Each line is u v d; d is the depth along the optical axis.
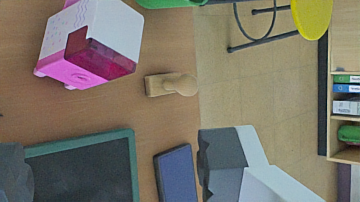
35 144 0.450
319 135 2.701
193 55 0.637
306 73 2.483
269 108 2.202
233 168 0.090
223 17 1.809
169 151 0.606
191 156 0.644
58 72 0.427
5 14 0.414
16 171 0.090
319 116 2.667
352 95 2.831
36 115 0.453
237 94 1.960
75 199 0.489
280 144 2.342
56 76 0.437
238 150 0.094
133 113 0.558
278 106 2.273
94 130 0.513
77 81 0.442
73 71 0.422
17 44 0.427
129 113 0.553
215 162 0.091
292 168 2.493
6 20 0.416
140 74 0.560
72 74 0.428
